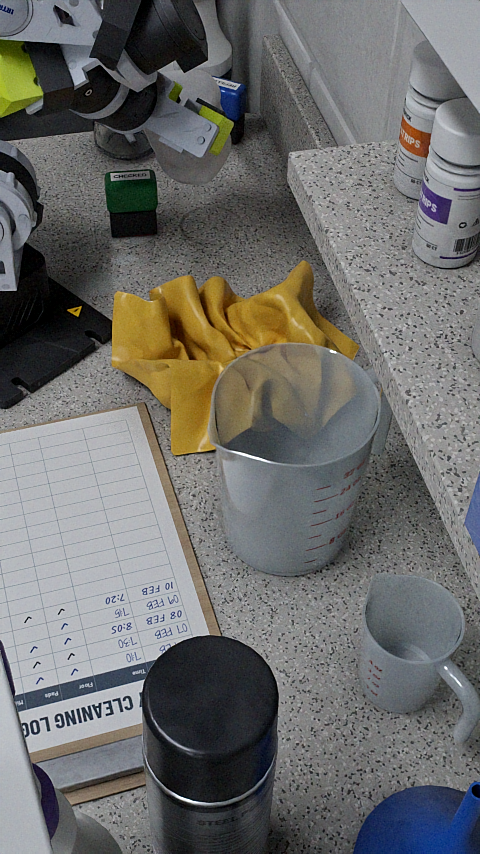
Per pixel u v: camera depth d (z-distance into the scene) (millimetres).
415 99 584
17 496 809
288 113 1060
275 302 852
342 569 777
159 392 847
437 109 538
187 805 496
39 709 694
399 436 864
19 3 685
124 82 750
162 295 869
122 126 828
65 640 728
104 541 784
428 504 818
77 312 937
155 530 791
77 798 656
